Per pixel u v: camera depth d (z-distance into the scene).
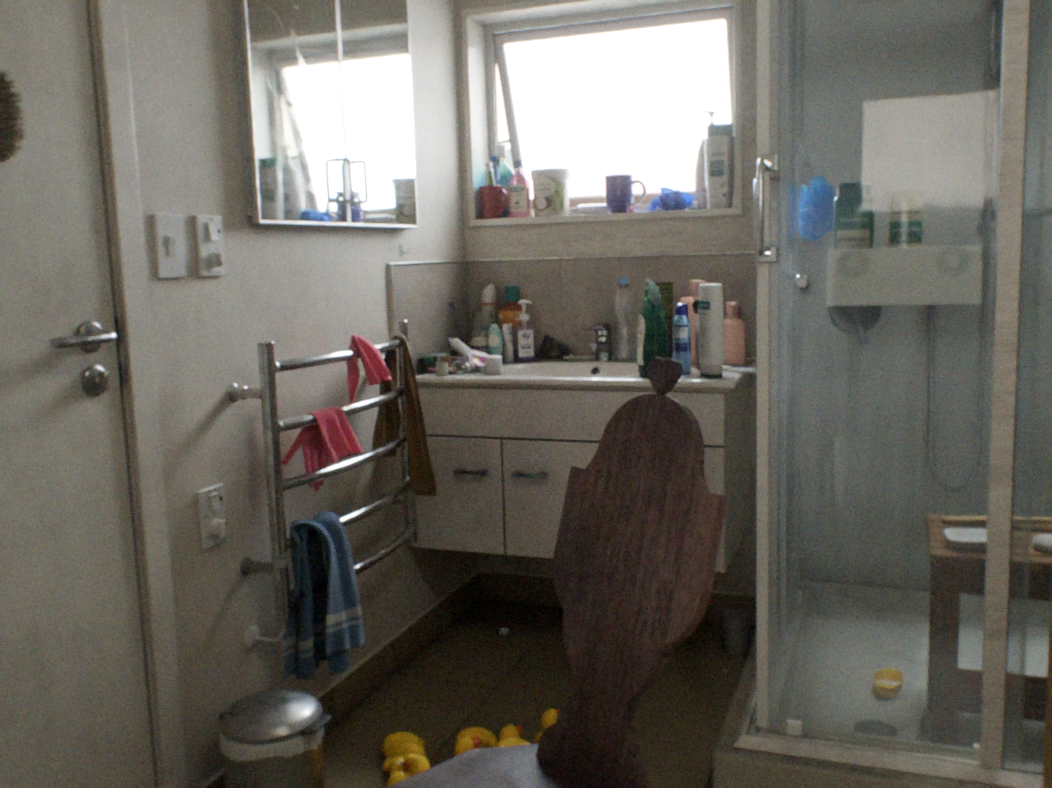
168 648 1.820
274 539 2.001
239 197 2.012
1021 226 1.684
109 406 1.694
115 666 1.718
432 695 2.522
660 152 3.106
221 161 1.956
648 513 1.254
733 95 2.847
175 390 1.843
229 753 1.811
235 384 2.003
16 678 1.523
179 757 1.854
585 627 1.294
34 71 1.534
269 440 1.972
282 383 2.165
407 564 2.742
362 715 2.424
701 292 2.417
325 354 2.099
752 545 2.883
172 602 1.828
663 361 1.285
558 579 1.345
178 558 1.859
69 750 1.624
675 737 2.265
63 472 1.602
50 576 1.581
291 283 2.191
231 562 2.009
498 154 3.070
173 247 1.815
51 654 1.586
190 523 1.889
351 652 2.465
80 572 1.640
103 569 1.687
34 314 1.542
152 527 1.775
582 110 3.123
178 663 1.847
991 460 1.750
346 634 2.103
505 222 2.999
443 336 2.912
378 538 2.584
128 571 1.743
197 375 1.900
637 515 1.267
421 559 2.824
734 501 2.563
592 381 2.464
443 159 2.913
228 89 1.973
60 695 1.605
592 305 2.942
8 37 1.488
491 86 3.098
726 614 2.765
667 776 2.098
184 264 1.849
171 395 1.833
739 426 2.623
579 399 2.497
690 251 2.828
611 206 2.887
